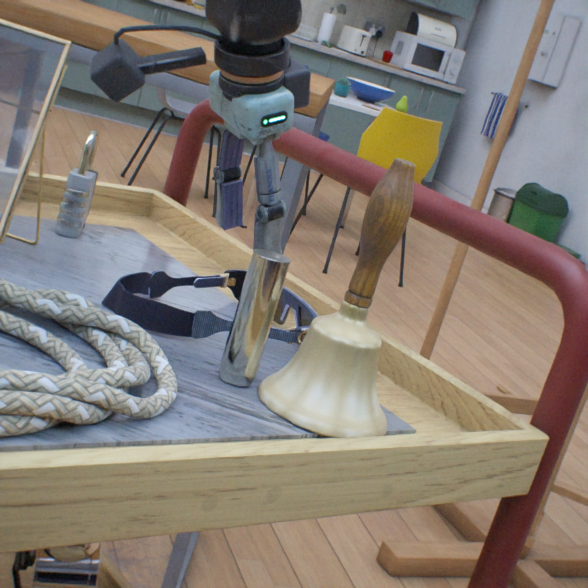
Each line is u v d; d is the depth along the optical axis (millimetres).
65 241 816
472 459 596
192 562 2075
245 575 2088
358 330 606
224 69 613
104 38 1478
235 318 619
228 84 621
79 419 497
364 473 541
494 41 8014
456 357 4094
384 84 7724
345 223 6171
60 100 7134
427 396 703
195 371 629
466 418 676
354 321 608
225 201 701
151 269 813
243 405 600
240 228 5175
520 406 2661
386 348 736
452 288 2395
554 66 7030
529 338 4767
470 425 674
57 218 829
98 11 1802
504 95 7583
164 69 607
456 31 8030
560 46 6994
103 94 7142
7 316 595
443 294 2400
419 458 565
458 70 7977
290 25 605
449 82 8026
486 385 3850
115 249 837
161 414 553
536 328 5008
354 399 603
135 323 667
